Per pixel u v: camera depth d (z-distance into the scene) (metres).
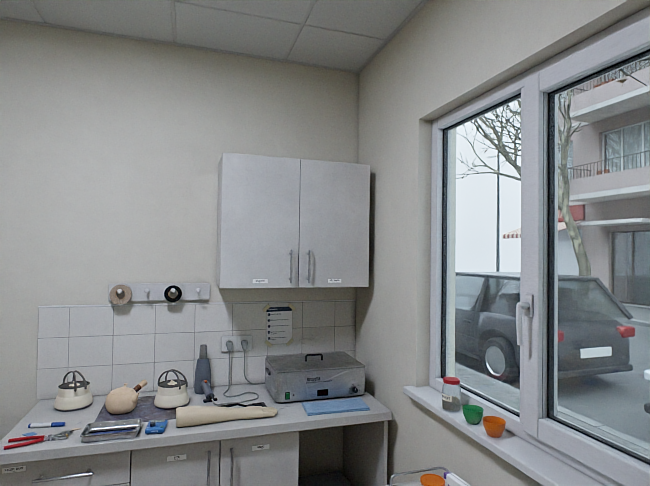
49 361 2.083
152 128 2.254
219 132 2.360
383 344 2.208
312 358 2.334
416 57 1.946
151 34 2.190
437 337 1.867
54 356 2.090
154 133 2.256
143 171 2.236
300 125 2.503
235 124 2.387
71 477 1.583
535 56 1.292
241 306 2.373
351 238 2.254
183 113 2.303
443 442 1.675
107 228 2.179
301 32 2.149
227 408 1.865
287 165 2.155
